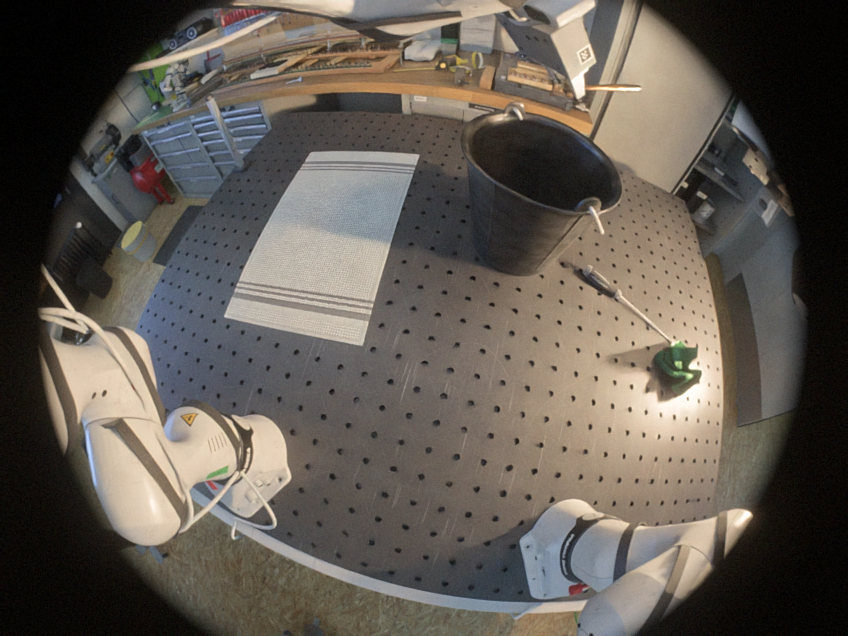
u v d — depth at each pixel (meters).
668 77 0.636
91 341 0.171
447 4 0.140
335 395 0.550
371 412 0.539
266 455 0.439
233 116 1.298
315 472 0.490
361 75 0.971
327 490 0.476
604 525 0.306
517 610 0.366
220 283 0.654
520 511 0.458
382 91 0.962
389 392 0.554
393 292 0.637
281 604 0.881
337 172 0.796
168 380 0.549
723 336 1.435
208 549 0.966
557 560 0.338
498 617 0.882
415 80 0.927
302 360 0.577
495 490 0.477
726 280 1.565
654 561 0.159
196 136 1.302
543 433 0.517
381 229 0.702
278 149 0.876
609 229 0.720
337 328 0.602
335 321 0.608
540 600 0.370
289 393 0.550
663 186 1.138
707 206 1.183
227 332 0.601
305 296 0.631
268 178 0.809
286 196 0.763
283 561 0.998
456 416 0.535
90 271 1.346
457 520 0.456
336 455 0.505
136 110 1.435
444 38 1.033
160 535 0.149
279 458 0.474
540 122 0.516
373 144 0.855
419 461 0.503
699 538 0.146
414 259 0.670
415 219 0.717
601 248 0.691
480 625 0.865
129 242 1.499
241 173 0.834
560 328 0.603
